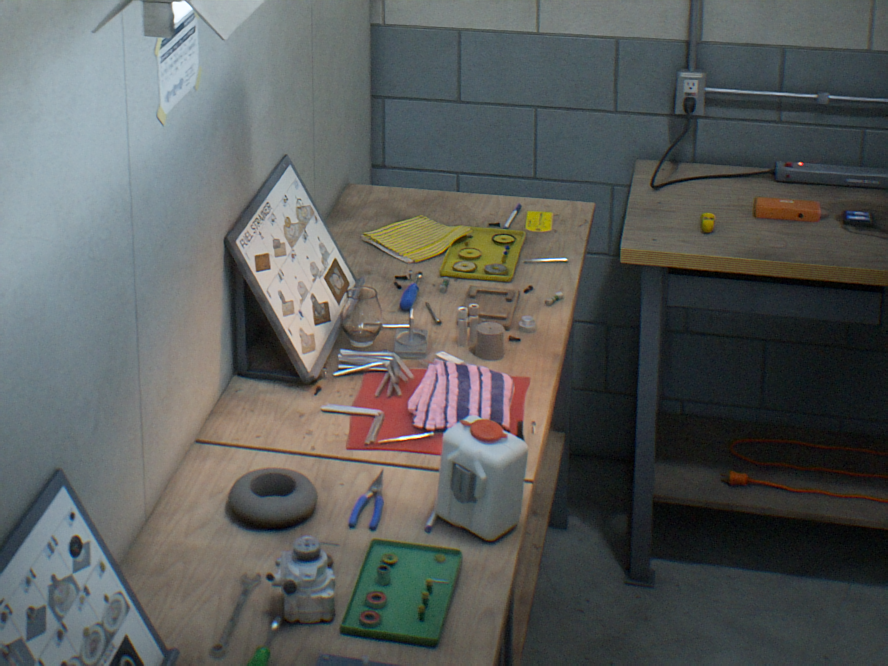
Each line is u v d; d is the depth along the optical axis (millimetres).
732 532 4339
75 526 2438
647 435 4031
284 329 3305
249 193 3429
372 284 3767
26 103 2297
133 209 2745
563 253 3904
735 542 4297
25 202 2311
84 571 2411
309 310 3440
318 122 3993
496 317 3562
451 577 2709
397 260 3886
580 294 4581
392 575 2718
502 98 4489
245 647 2556
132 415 2792
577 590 4118
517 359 3415
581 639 3938
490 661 2512
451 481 2815
